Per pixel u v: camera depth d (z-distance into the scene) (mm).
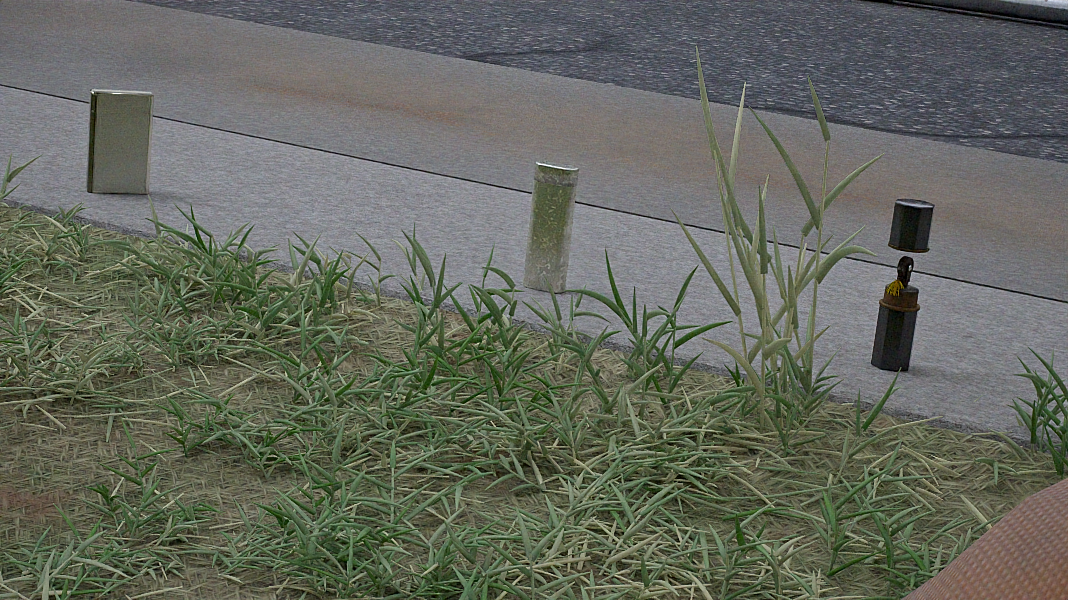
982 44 2122
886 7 2341
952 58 2016
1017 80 1918
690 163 1472
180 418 837
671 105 1666
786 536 807
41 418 868
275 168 1316
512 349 920
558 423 908
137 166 1191
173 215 1152
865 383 956
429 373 862
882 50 2030
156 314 1014
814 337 904
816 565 782
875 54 2002
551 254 1059
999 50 2091
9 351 891
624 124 1583
